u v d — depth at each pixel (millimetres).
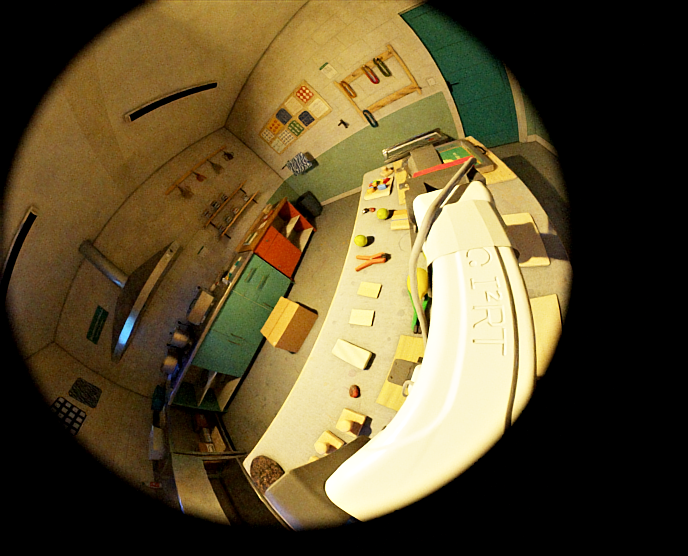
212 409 1169
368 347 357
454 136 849
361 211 791
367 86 1009
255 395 1284
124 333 859
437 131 962
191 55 468
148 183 1548
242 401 1304
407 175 582
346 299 537
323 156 2240
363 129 1548
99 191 778
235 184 2431
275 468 150
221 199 2261
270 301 1947
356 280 557
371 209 716
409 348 261
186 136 1631
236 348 1564
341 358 377
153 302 1483
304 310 1462
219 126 2198
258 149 2624
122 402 580
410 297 341
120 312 943
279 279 2075
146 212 1540
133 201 1413
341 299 554
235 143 2478
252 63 1067
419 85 657
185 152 1895
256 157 2747
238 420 1083
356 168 2146
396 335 319
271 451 226
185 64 526
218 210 2047
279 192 2998
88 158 441
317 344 492
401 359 252
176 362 1217
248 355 1635
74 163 328
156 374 1226
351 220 2194
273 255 2132
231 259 2255
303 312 1455
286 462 172
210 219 1965
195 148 2000
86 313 797
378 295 447
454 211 51
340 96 1278
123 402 593
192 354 1218
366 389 268
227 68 921
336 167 2313
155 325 1433
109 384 649
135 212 1436
